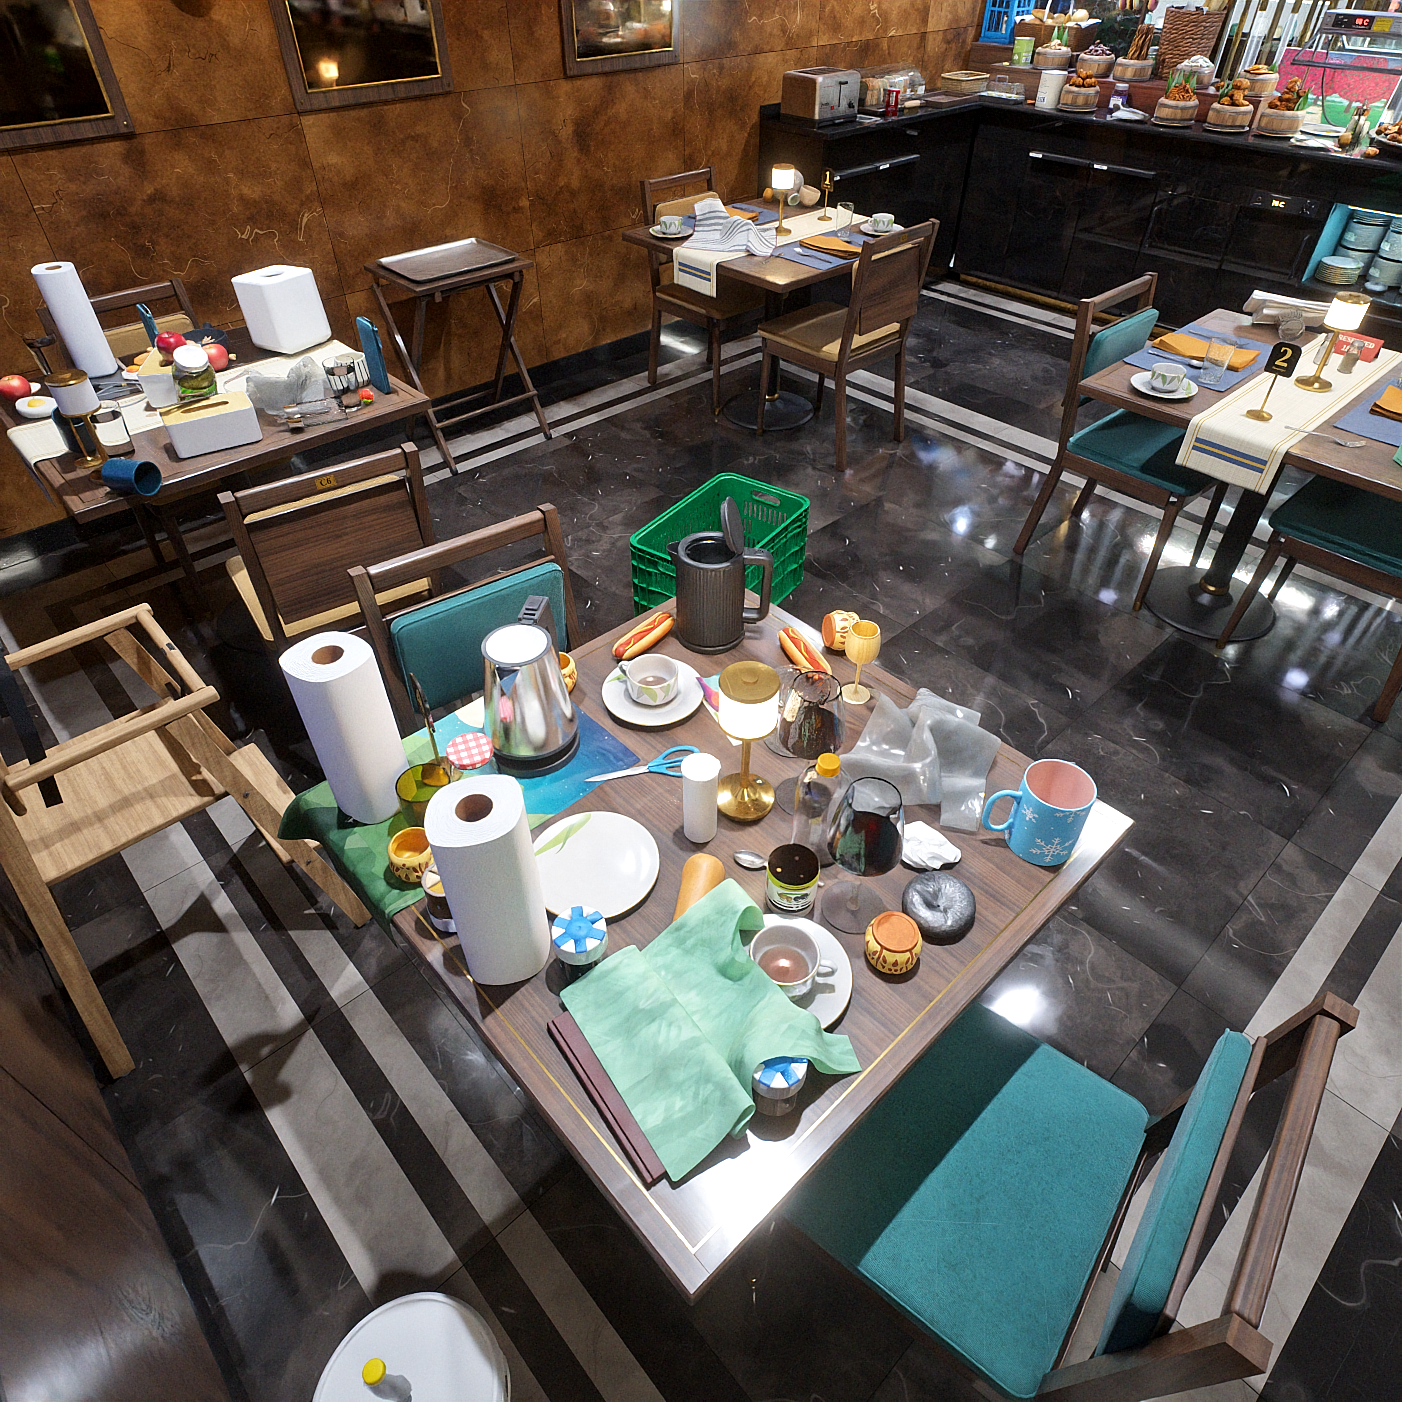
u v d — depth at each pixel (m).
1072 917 2.089
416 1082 1.799
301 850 1.863
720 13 4.016
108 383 2.500
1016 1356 1.071
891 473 3.685
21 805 1.483
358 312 3.581
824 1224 1.180
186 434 2.151
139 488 2.066
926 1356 1.462
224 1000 1.932
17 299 2.837
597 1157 0.978
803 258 3.373
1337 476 2.162
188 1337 1.315
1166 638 2.870
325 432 2.299
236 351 2.691
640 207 4.232
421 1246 1.581
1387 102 4.158
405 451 1.948
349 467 1.902
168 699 1.907
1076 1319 1.136
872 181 4.603
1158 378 2.435
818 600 3.024
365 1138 1.718
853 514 3.442
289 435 2.279
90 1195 1.272
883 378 4.405
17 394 2.384
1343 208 4.069
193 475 2.131
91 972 1.982
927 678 2.724
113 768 1.756
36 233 2.789
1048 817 1.208
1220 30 4.605
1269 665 2.770
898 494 3.556
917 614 2.965
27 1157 1.125
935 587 3.081
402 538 2.091
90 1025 1.703
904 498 3.533
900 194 4.798
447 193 3.588
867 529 3.361
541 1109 1.021
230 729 2.558
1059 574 3.139
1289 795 2.371
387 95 3.248
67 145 2.737
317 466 3.730
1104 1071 1.816
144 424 2.323
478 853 0.957
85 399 1.976
